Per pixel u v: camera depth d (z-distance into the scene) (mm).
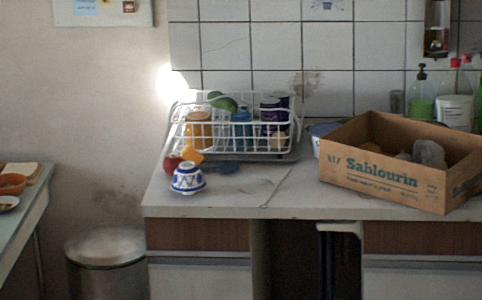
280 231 3974
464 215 3222
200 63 3772
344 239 3824
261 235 3666
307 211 3266
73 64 3818
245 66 3760
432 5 3526
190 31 3734
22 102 3888
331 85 3756
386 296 3368
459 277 3320
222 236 3347
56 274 4130
